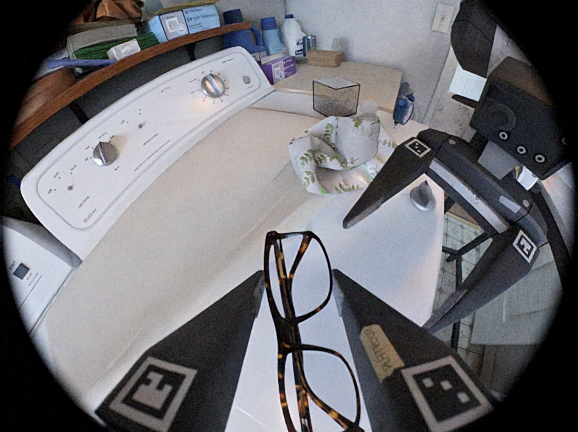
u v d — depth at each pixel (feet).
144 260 0.657
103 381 0.324
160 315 0.498
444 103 0.448
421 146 0.410
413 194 0.764
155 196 0.882
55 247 0.659
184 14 0.803
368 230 0.715
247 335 0.227
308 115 1.196
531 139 0.175
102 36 0.556
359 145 0.671
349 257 0.659
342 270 0.634
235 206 0.795
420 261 0.611
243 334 0.210
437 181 0.457
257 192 0.830
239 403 0.393
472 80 4.074
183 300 0.526
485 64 0.332
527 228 0.233
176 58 1.415
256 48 1.819
